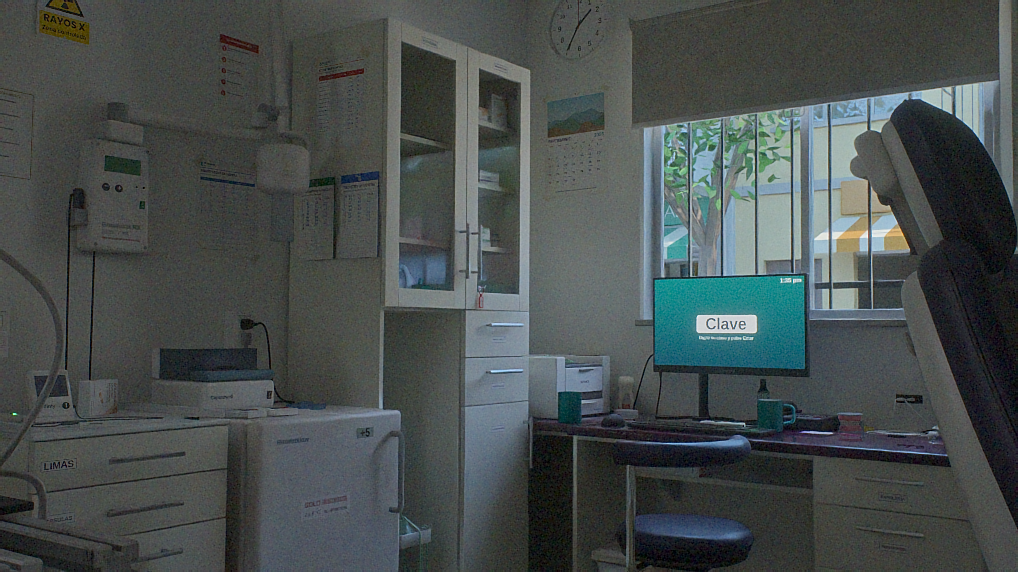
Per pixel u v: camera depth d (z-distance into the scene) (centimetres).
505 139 342.9
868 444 274.2
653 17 371.5
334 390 290.4
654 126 368.0
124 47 263.3
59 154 248.4
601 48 386.8
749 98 346.4
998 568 84.7
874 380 321.6
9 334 233.2
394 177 284.1
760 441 281.1
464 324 308.8
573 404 329.2
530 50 409.8
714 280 327.9
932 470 255.4
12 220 238.7
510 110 342.1
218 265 285.4
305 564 239.6
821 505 271.9
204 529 221.6
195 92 280.6
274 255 301.8
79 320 251.5
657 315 340.0
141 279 265.6
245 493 233.2
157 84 270.9
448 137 314.6
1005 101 302.2
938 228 104.6
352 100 290.8
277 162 268.7
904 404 315.8
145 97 267.9
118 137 251.5
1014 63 275.4
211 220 283.7
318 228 295.5
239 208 291.6
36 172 243.6
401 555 319.2
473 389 310.8
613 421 320.6
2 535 65.1
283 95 274.9
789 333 312.0
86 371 252.7
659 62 368.3
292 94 306.8
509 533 324.1
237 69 292.3
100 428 205.0
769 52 342.8
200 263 280.5
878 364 321.0
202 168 281.7
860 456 264.3
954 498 252.1
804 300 309.6
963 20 306.0
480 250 309.3
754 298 319.3
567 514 386.9
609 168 384.6
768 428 305.8
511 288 337.7
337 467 248.5
